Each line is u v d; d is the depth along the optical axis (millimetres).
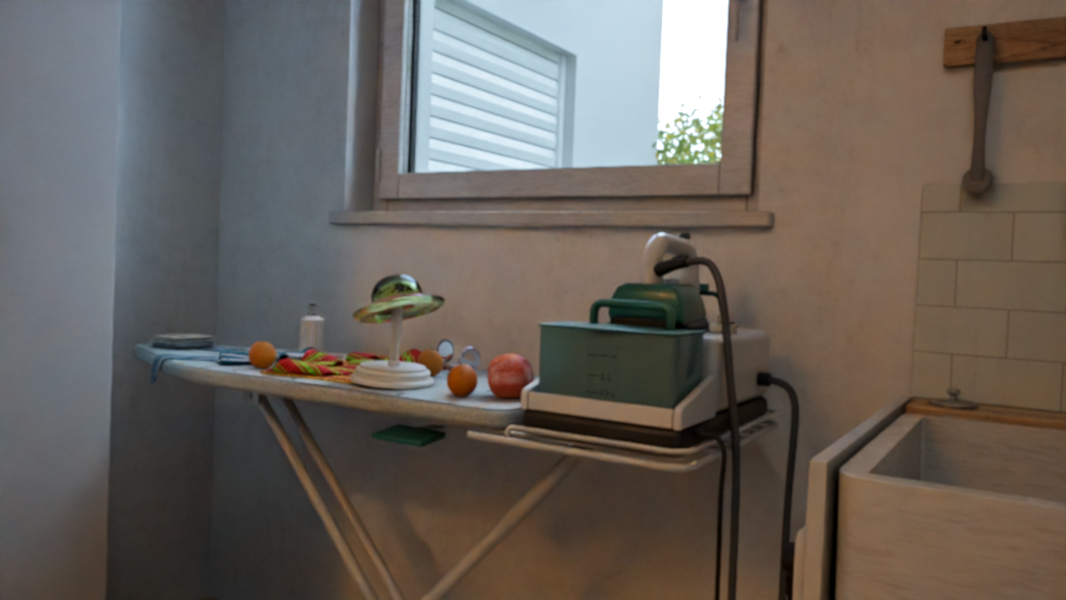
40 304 1336
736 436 1181
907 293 1398
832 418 1461
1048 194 1285
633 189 1731
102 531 1444
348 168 2049
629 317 1255
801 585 883
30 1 1301
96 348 1418
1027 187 1299
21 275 1309
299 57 2120
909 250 1396
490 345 1827
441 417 1272
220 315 2278
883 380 1418
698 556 1587
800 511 1489
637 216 1620
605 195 1765
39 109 1320
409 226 1941
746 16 1609
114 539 2063
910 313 1396
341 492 1683
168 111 2132
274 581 2176
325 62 2074
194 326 2228
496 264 1818
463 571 1484
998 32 1311
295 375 1487
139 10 2051
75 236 1379
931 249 1369
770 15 1512
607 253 1681
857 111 1437
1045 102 1296
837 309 1455
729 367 1185
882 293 1418
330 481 1690
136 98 2056
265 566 2193
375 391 1361
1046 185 1287
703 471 1581
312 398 1412
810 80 1477
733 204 1646
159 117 2111
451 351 1688
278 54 2159
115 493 2060
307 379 1467
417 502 1933
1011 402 1312
